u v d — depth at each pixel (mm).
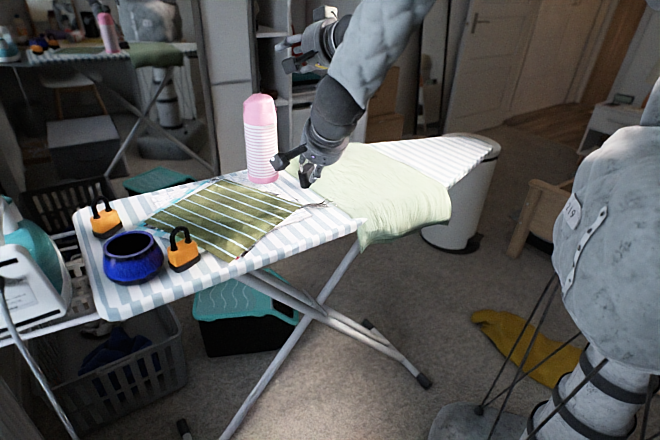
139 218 744
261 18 1945
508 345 1562
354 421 1320
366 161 1009
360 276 1959
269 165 855
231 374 1454
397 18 413
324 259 2064
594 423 761
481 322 1709
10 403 876
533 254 2181
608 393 713
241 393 1390
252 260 653
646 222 475
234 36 1620
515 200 2716
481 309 1798
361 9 436
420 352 1576
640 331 505
